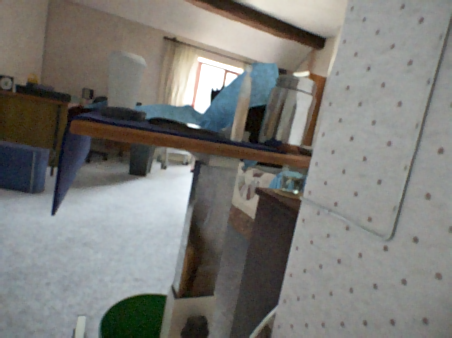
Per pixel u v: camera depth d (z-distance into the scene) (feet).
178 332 1.482
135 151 11.004
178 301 1.447
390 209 0.878
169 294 1.534
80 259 4.613
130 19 14.482
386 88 0.944
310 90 1.655
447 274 0.716
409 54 0.884
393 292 0.837
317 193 1.182
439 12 0.815
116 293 3.949
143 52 15.031
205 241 1.459
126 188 9.190
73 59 13.888
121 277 4.341
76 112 14.113
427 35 0.839
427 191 0.785
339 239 1.046
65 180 1.303
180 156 16.826
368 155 0.976
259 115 2.055
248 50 16.870
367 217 0.949
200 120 2.326
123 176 10.710
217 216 1.458
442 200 0.748
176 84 15.489
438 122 0.781
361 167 0.996
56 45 13.519
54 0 13.167
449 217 0.728
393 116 0.908
